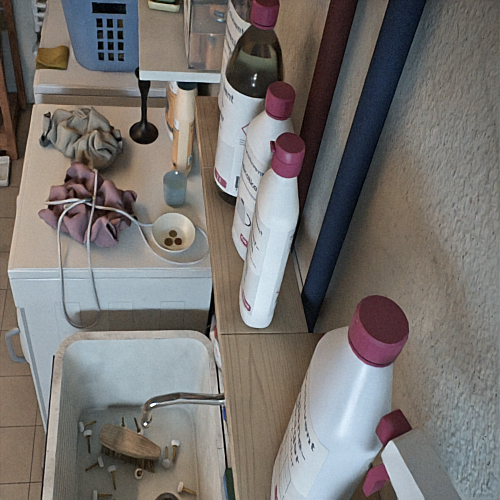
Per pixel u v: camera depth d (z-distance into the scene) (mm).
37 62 1858
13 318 2466
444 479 340
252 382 679
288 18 967
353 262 688
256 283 667
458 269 466
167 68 1180
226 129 765
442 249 490
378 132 586
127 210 1513
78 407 1532
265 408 661
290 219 599
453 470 475
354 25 680
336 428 422
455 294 470
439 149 493
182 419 1591
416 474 340
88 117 1622
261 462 623
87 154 1564
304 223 884
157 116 1772
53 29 1999
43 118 1592
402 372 564
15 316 2472
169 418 1589
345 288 715
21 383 2293
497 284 416
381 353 389
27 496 2041
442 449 492
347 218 666
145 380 1529
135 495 1459
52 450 1238
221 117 773
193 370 1508
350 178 626
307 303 775
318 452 446
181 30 1270
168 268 1428
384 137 601
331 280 765
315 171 829
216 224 824
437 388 499
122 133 1709
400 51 524
